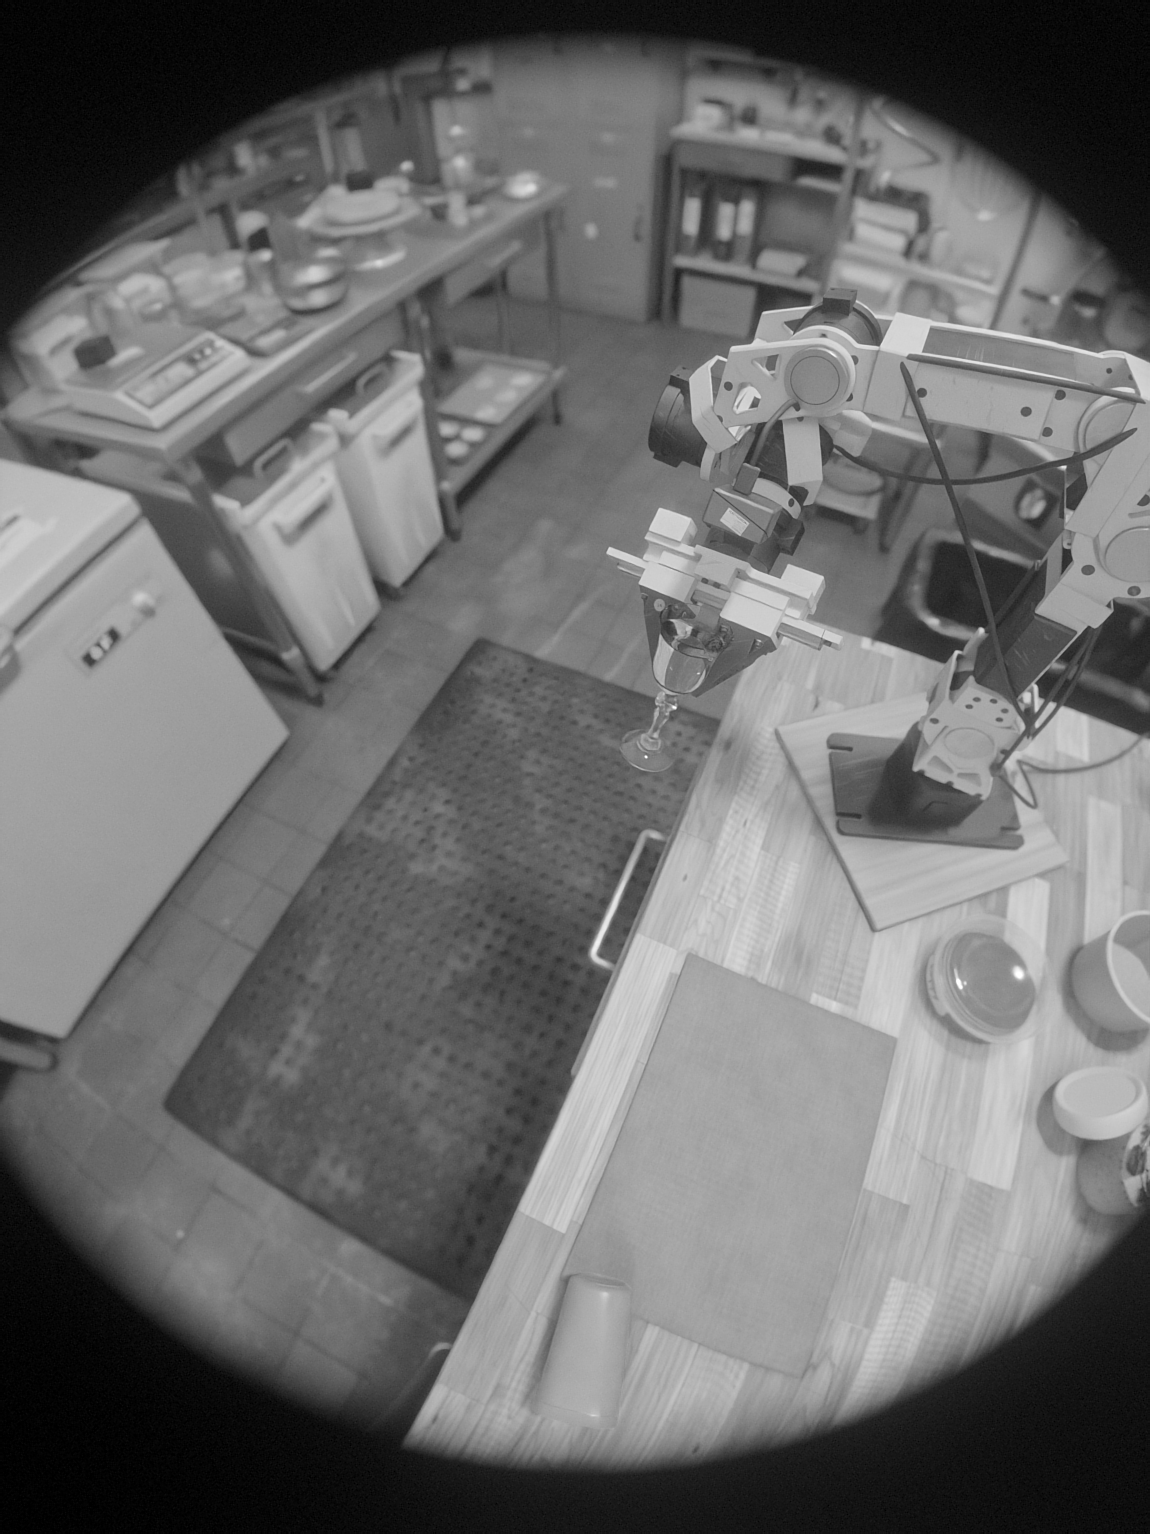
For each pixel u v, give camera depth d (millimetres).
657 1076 543
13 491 1096
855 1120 521
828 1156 506
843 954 604
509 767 1738
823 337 367
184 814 1477
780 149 2317
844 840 657
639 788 1718
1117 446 315
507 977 1436
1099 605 397
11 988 1128
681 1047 556
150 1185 1185
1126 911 619
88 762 1178
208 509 1256
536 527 2307
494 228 1677
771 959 602
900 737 727
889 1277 455
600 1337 398
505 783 1711
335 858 1593
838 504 2245
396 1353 1044
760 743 736
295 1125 1260
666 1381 420
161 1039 1355
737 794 700
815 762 709
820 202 2783
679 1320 442
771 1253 467
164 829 1429
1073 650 1132
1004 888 637
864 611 2080
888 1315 439
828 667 798
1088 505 350
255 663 1961
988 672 487
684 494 2416
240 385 1177
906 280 1643
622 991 587
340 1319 1074
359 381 1518
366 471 1644
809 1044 556
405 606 2091
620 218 2862
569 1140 519
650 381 2896
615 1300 415
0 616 914
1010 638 457
